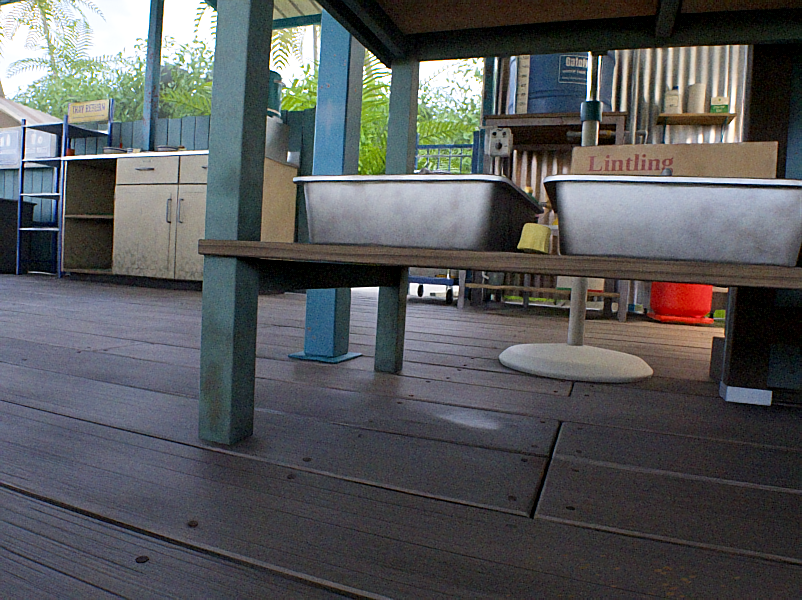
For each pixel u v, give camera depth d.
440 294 4.680
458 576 0.394
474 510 0.508
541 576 0.398
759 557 0.442
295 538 0.436
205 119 3.974
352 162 1.265
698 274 0.454
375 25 0.968
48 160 3.948
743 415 0.943
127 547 0.400
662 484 0.595
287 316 2.197
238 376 0.647
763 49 0.994
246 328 0.655
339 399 0.903
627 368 1.201
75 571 0.363
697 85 3.593
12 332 1.364
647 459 0.679
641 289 3.916
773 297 1.005
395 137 1.128
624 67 3.901
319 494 0.524
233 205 0.626
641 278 0.470
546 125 3.552
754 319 1.016
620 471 0.631
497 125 3.479
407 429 0.757
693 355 1.718
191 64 21.648
